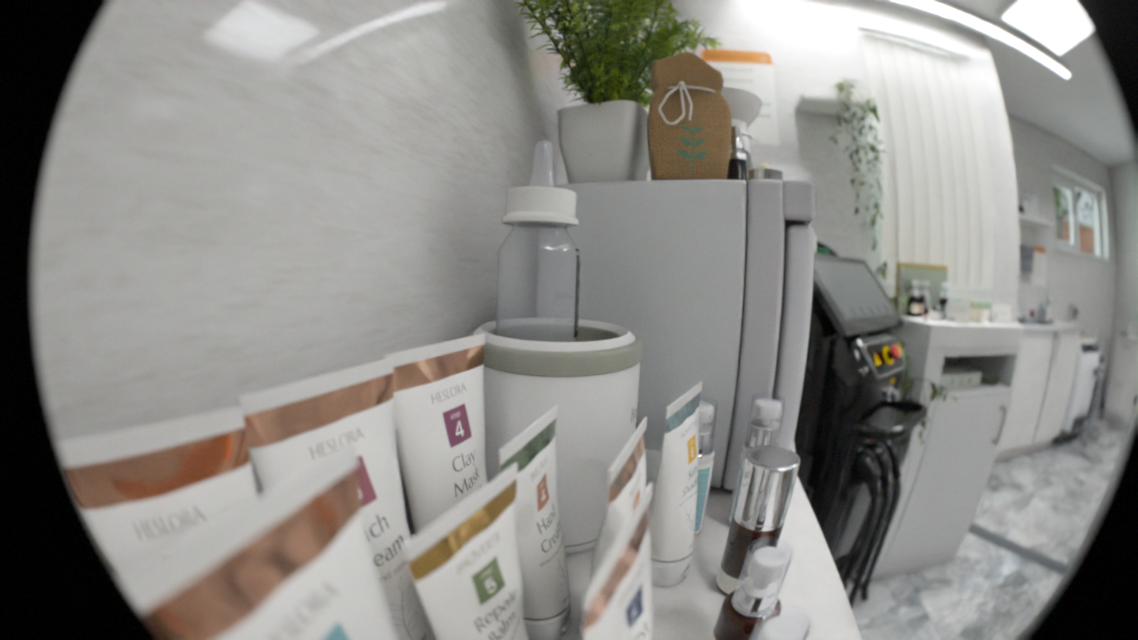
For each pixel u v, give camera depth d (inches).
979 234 46.49
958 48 43.50
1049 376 52.25
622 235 15.12
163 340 3.31
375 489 5.38
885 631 27.80
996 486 49.21
